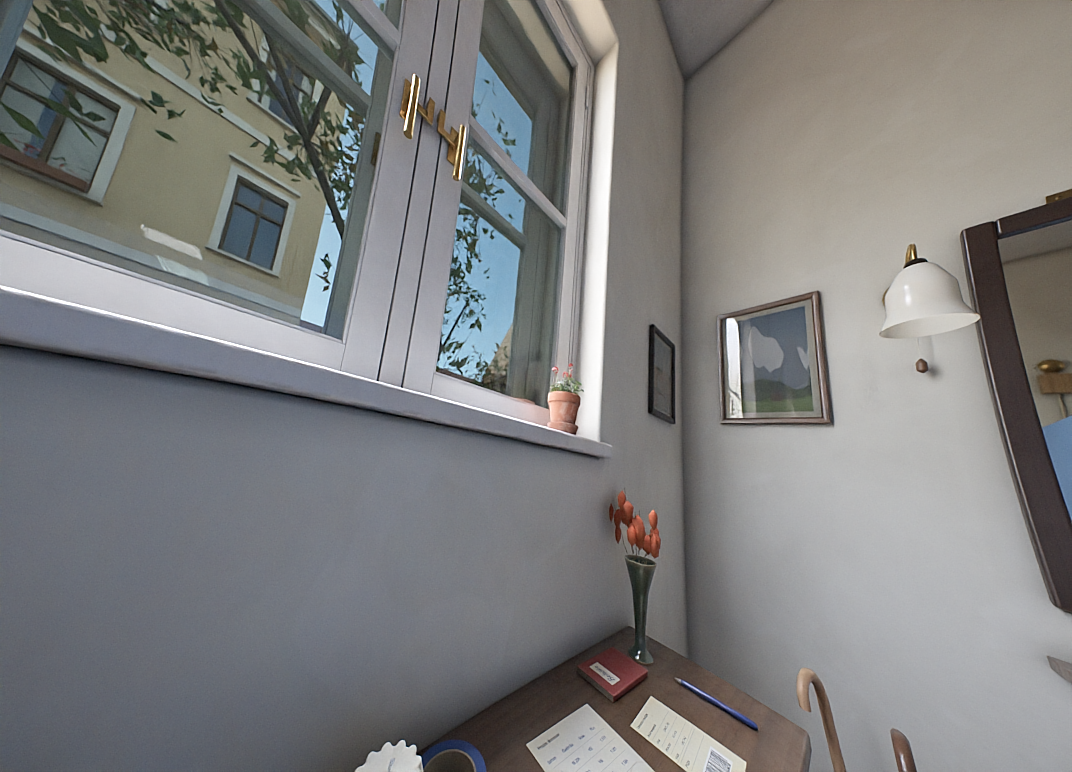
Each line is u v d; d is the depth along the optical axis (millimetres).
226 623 323
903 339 930
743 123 1377
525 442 637
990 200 892
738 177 1344
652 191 1244
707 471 1210
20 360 267
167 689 300
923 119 1004
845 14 1203
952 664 802
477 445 544
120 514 287
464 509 516
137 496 293
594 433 847
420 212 608
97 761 280
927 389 886
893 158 1026
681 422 1306
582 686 596
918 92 1026
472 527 525
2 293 249
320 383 361
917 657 831
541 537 645
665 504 1121
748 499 1103
